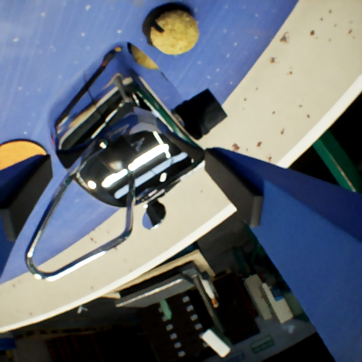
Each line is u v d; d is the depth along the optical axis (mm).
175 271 1470
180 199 496
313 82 322
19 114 277
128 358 9940
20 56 222
